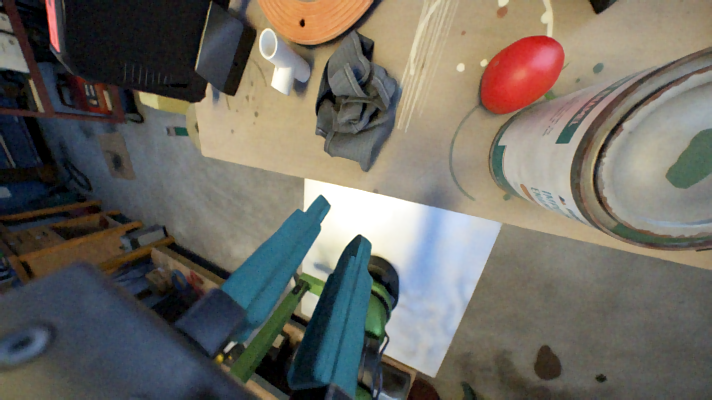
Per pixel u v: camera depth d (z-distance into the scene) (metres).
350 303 0.069
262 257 0.057
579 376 0.895
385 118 0.215
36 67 1.099
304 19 0.230
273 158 0.329
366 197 0.458
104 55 0.194
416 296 0.482
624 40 0.154
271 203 1.343
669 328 0.718
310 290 0.497
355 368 0.055
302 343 0.070
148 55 0.222
